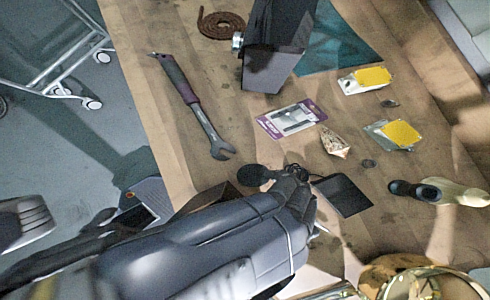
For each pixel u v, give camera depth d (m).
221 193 0.188
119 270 0.057
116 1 0.347
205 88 0.323
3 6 1.332
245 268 0.069
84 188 1.137
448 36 0.287
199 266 0.063
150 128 0.308
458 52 0.282
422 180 0.305
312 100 0.325
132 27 0.339
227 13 0.343
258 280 0.075
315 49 0.341
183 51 0.334
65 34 1.309
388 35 0.353
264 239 0.076
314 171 0.304
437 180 0.296
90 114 1.217
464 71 0.279
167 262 0.061
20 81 1.240
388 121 0.294
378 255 0.285
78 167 1.157
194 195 0.280
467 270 0.285
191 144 0.305
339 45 0.338
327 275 0.278
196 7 0.350
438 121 0.326
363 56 0.341
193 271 0.061
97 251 0.119
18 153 1.160
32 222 0.206
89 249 0.117
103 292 0.051
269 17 0.180
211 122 0.313
